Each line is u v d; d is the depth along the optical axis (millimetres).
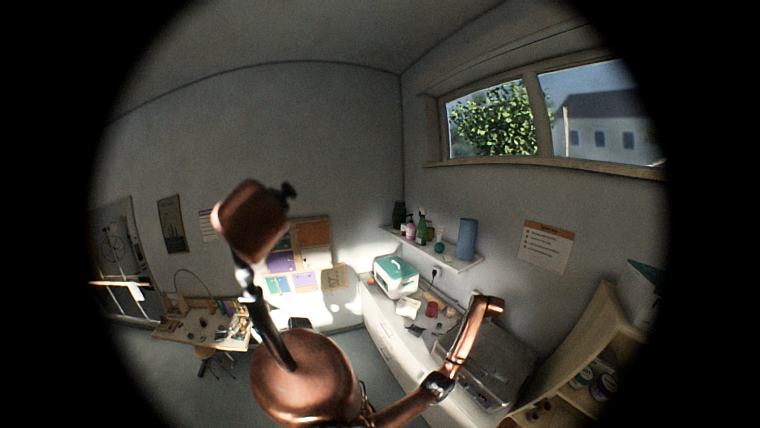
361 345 1508
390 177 1512
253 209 167
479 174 794
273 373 233
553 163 347
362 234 1523
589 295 187
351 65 1038
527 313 500
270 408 131
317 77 963
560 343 249
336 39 644
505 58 346
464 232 783
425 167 1208
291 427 113
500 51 315
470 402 307
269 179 1061
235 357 857
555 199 387
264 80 753
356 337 1629
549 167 386
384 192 1521
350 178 1355
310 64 879
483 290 818
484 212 802
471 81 714
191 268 769
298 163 1138
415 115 1219
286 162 1092
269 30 330
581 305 213
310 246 1192
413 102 1196
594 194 191
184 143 522
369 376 1093
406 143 1432
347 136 1249
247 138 876
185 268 723
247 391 546
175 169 528
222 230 134
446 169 1038
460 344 379
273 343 229
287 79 852
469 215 911
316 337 419
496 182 696
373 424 169
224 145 782
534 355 308
